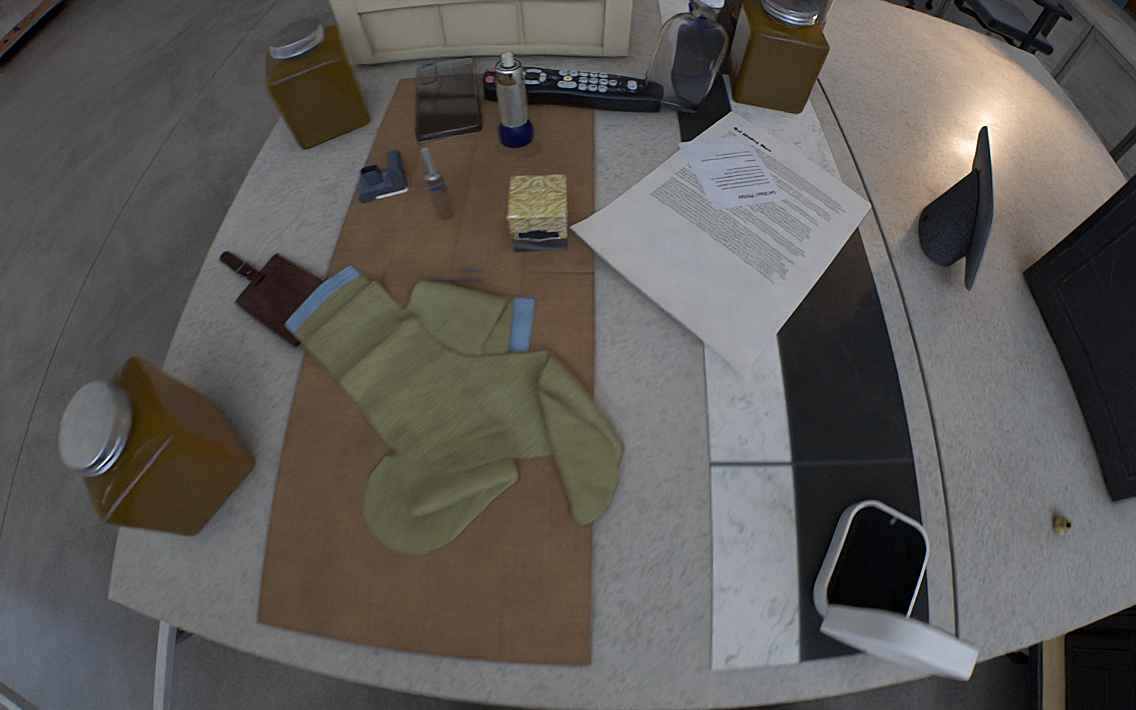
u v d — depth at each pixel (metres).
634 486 0.354
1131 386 0.298
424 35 0.559
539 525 0.338
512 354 0.388
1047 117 0.615
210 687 0.826
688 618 0.310
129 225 1.474
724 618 0.308
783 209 0.471
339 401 0.379
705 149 0.508
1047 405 0.372
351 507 0.341
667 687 0.289
